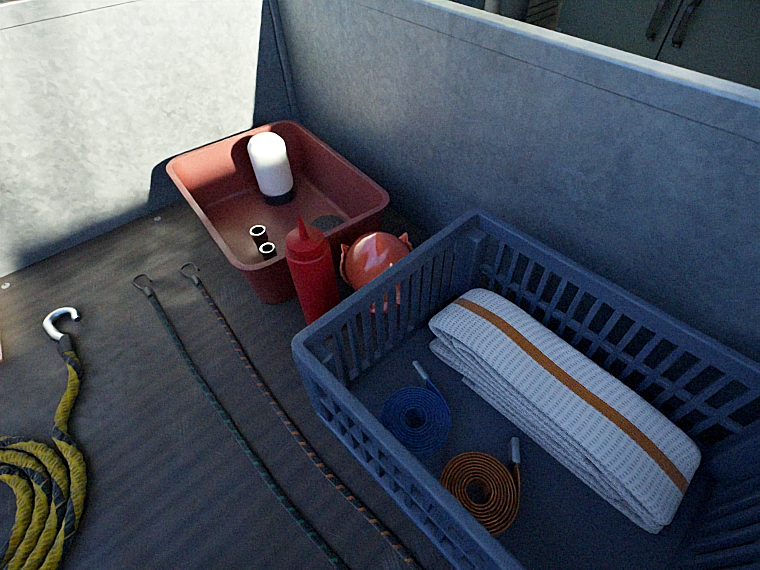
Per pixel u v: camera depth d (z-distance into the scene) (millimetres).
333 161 726
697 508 436
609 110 391
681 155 364
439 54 511
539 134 462
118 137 689
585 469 441
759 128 314
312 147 770
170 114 721
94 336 611
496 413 510
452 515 294
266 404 534
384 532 429
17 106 585
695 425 446
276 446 498
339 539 433
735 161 336
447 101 542
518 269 607
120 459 492
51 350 596
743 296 386
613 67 368
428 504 345
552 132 449
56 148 642
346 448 482
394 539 425
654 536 420
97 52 608
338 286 663
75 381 547
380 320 487
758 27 1283
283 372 564
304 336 397
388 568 415
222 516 449
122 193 745
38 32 556
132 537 439
